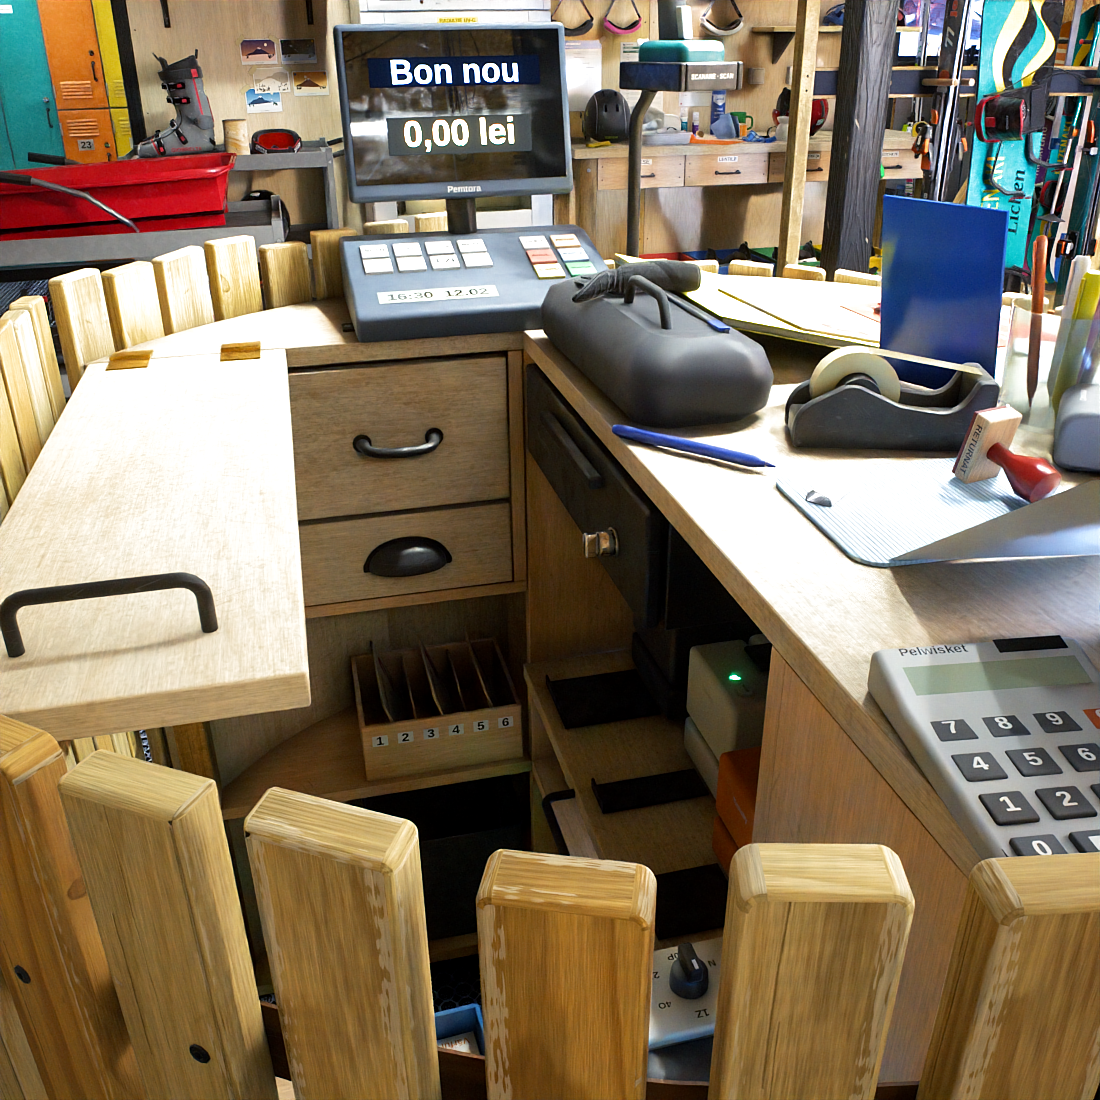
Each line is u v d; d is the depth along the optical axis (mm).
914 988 471
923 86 3202
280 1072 388
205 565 633
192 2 4176
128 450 814
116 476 766
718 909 927
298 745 1427
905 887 276
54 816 354
